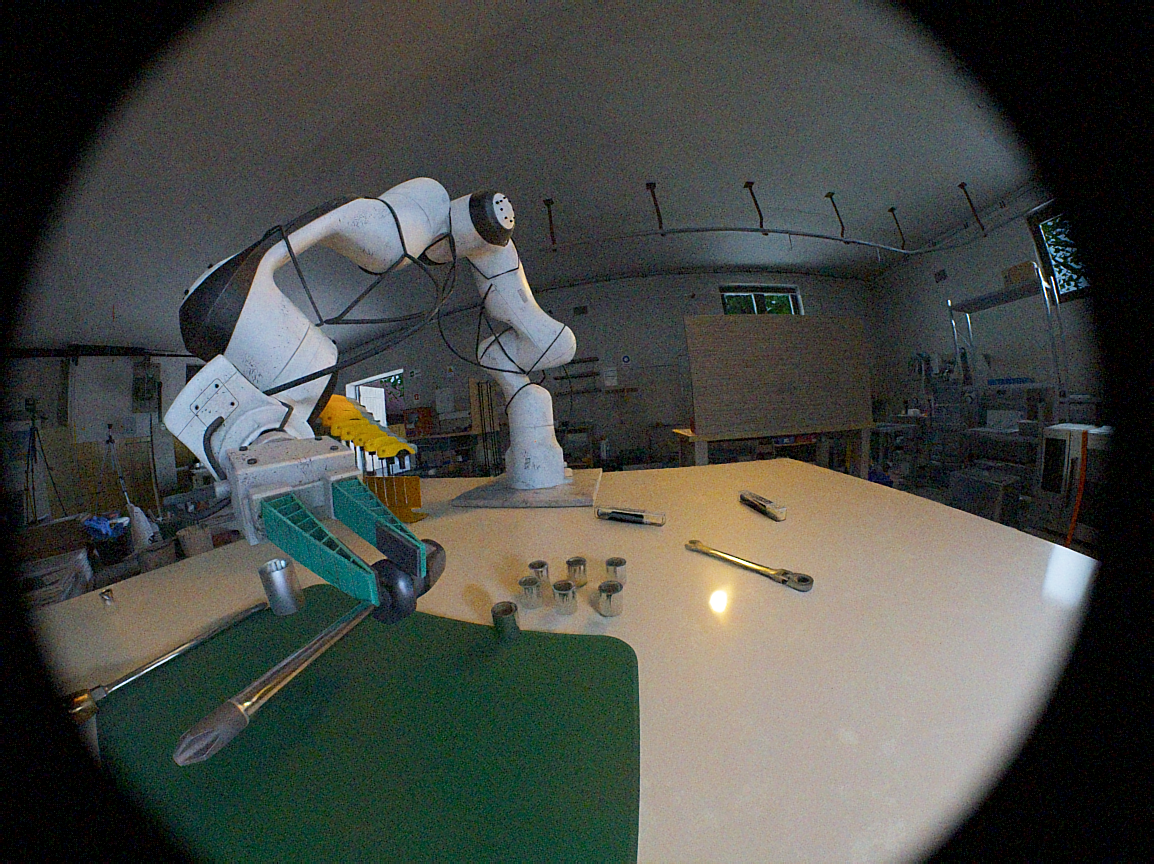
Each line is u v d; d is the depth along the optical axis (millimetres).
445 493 730
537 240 3183
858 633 110
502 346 642
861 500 309
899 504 250
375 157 1423
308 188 1435
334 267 2771
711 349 1089
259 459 114
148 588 124
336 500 140
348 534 426
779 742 70
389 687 131
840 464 2606
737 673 125
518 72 956
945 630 61
